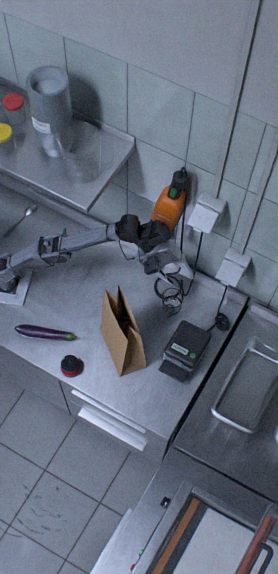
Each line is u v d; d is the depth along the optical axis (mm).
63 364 2215
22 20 1705
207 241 2190
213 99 1589
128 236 1963
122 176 2125
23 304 2366
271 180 1737
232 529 1833
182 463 2134
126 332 2332
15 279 2372
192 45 1470
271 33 1321
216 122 1657
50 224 2522
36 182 1853
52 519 2843
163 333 2334
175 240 2301
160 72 1606
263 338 2333
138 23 1498
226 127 1636
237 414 2171
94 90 1810
